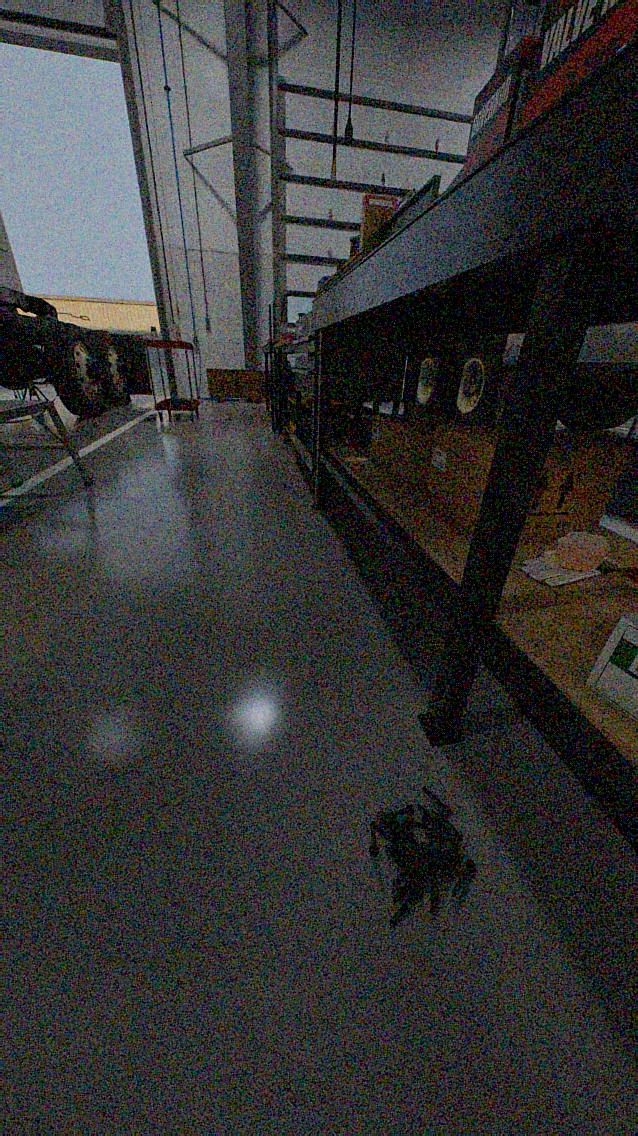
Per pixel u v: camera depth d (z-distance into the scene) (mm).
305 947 525
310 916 555
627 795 408
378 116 6174
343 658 1044
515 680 560
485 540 600
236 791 712
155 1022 462
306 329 2069
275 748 794
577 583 778
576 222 367
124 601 1249
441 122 6355
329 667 1011
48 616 1164
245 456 3193
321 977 500
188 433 4071
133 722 838
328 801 702
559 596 730
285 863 613
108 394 5660
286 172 6289
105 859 609
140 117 5719
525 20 5996
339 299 1225
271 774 744
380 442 1558
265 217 6553
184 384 7552
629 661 467
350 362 1944
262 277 6953
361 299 1010
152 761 759
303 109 5972
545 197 402
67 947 517
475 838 655
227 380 6873
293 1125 403
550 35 420
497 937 542
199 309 7006
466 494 960
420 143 6433
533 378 480
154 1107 409
